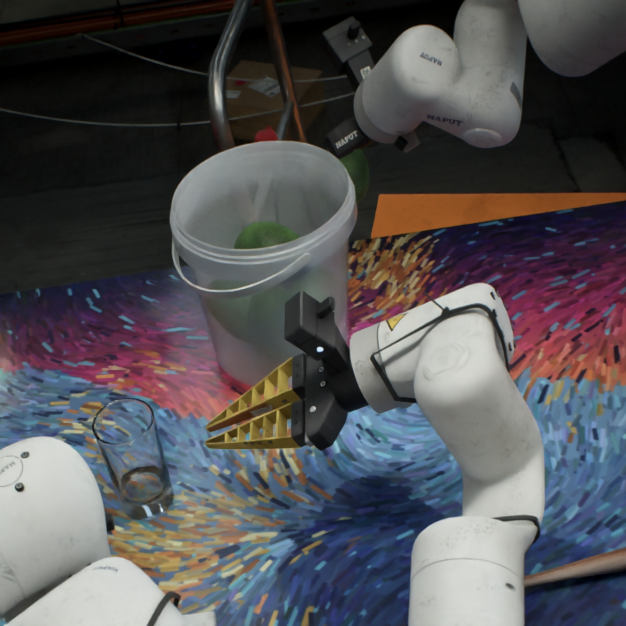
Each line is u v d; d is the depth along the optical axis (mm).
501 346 873
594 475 1060
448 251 1320
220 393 1215
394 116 1070
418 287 1284
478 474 885
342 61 1131
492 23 1026
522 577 756
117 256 2909
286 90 1839
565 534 1019
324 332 896
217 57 1501
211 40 3655
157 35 2910
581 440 1092
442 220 1937
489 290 881
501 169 2913
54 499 705
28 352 1312
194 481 1133
